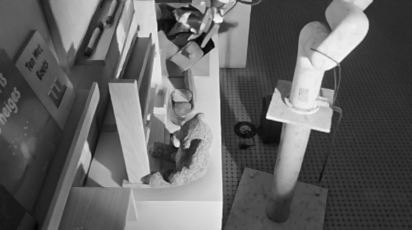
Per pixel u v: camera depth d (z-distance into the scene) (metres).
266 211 1.894
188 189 1.079
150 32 1.181
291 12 3.356
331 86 2.617
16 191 0.621
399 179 2.049
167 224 1.130
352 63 2.808
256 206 1.916
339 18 1.088
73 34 0.964
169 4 1.864
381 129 2.319
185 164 1.012
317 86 1.305
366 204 1.938
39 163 0.693
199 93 1.380
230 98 2.531
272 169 2.101
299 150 1.506
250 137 2.270
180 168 1.015
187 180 1.064
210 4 1.300
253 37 3.066
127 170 1.038
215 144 1.201
